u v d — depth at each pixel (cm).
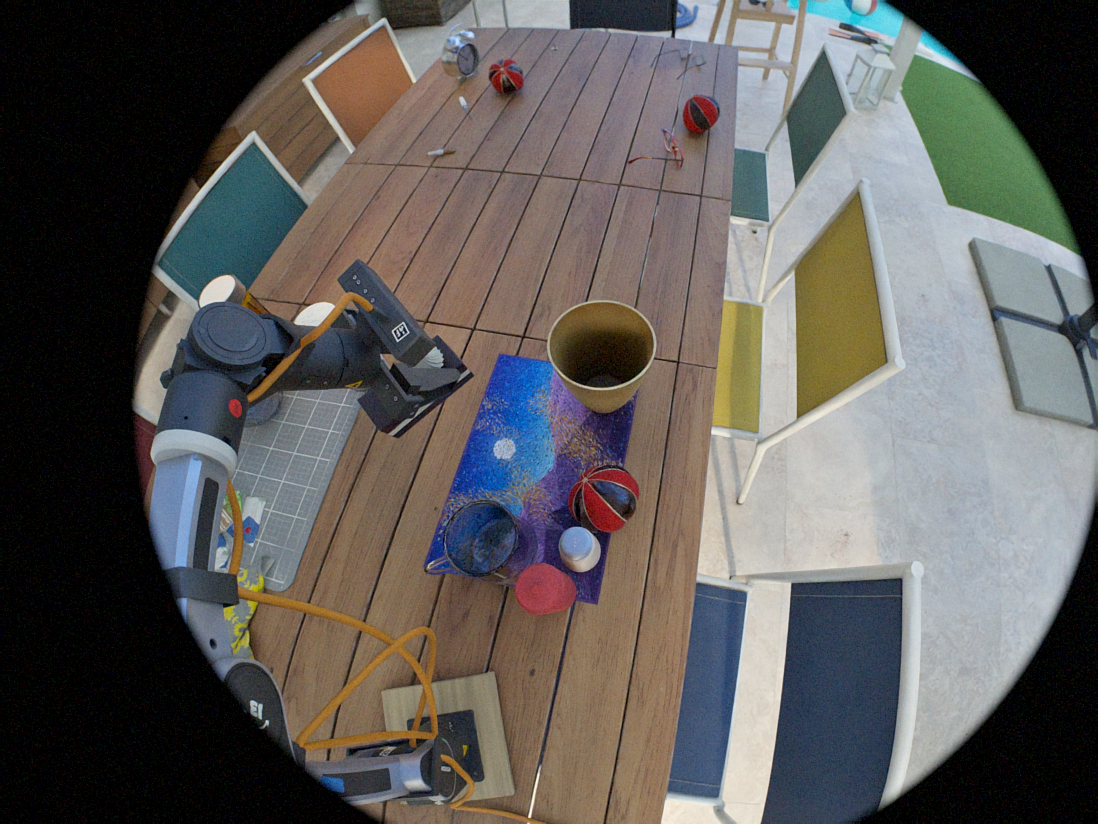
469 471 65.0
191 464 21.9
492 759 47.4
